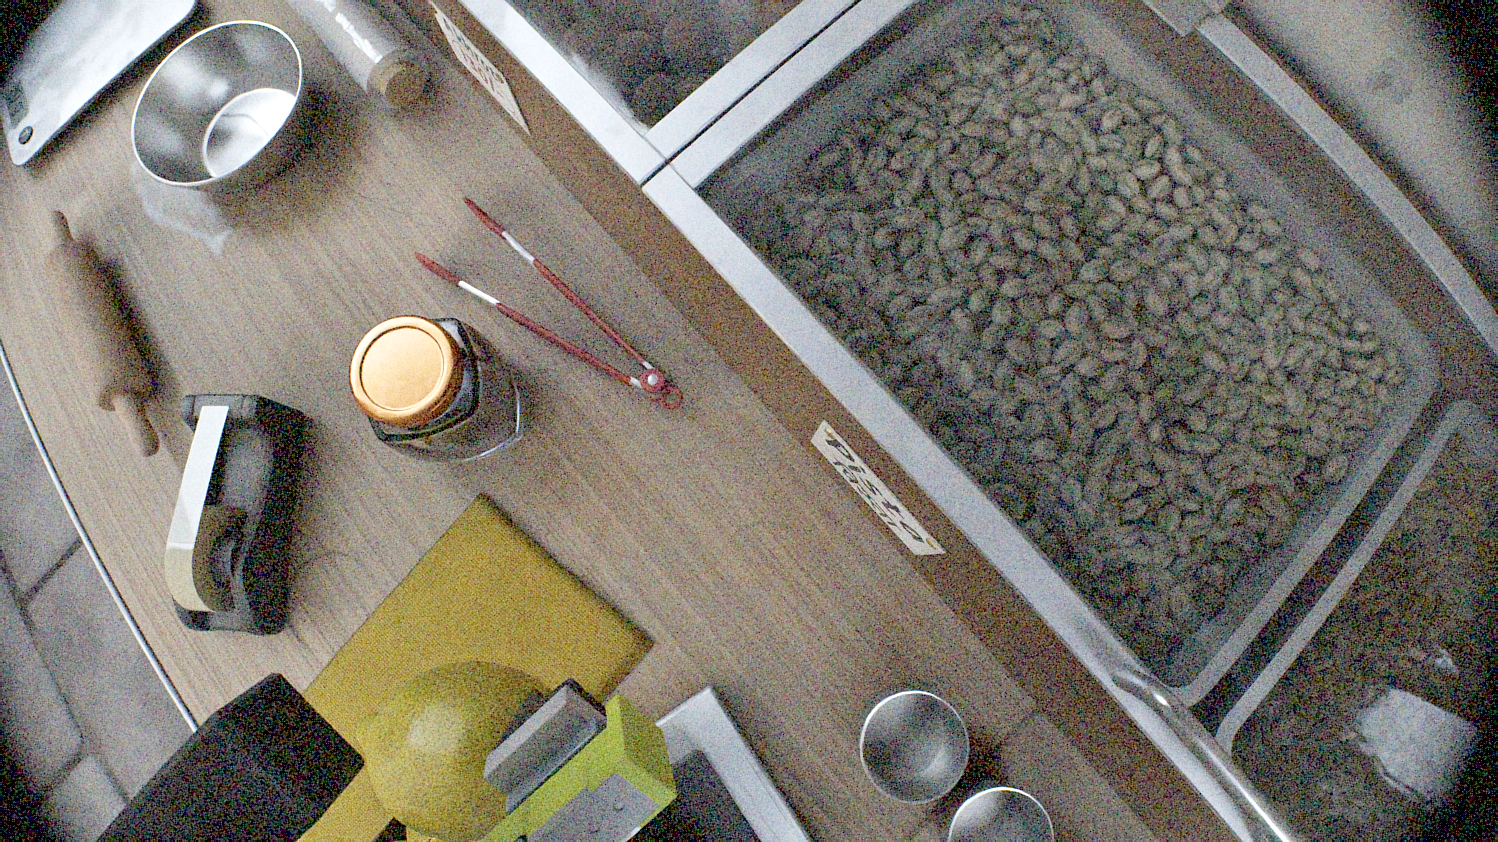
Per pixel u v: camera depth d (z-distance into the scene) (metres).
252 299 0.485
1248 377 0.349
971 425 0.343
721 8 0.384
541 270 0.466
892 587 0.446
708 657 0.437
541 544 0.451
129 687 1.174
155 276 0.488
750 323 0.349
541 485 0.458
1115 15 0.371
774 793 0.404
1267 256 0.351
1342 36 0.318
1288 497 0.332
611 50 0.377
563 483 0.459
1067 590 0.292
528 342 0.479
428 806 0.262
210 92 0.509
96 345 0.434
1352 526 0.356
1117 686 0.284
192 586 0.377
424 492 0.457
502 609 0.439
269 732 0.134
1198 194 0.360
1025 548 0.296
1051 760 0.424
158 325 0.480
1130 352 0.342
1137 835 0.414
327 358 0.476
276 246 0.493
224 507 0.406
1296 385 0.333
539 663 0.432
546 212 0.499
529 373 0.474
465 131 0.513
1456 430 0.340
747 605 0.444
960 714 0.430
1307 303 0.350
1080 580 0.325
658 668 0.435
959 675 0.435
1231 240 0.353
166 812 0.124
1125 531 0.331
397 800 0.266
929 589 0.446
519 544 0.447
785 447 0.465
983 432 0.341
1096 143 0.364
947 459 0.303
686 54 0.375
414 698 0.281
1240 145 0.357
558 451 0.463
